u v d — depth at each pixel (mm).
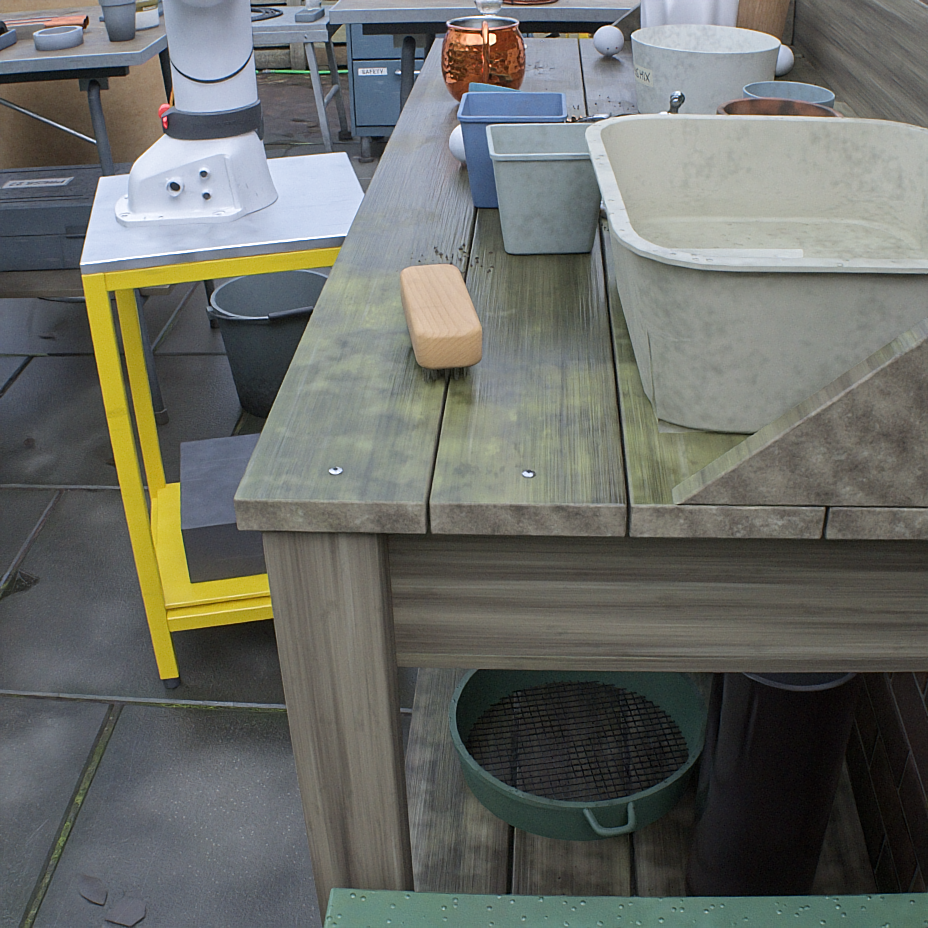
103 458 2407
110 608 1975
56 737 1706
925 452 618
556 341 822
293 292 2613
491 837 1161
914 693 1333
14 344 2903
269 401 2502
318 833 805
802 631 748
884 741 1446
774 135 885
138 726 1729
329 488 663
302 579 692
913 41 1134
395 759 771
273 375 2461
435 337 741
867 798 1508
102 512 2232
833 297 641
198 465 1884
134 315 1851
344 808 791
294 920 1428
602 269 936
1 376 2747
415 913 725
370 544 676
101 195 1676
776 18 1557
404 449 699
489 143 935
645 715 1309
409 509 653
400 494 657
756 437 632
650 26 1489
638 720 1297
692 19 1453
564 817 1131
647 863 1127
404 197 1097
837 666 762
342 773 773
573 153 908
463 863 1133
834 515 641
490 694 1319
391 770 769
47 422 2545
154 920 1424
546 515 650
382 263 953
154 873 1489
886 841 1416
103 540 2151
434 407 742
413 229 1021
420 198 1093
